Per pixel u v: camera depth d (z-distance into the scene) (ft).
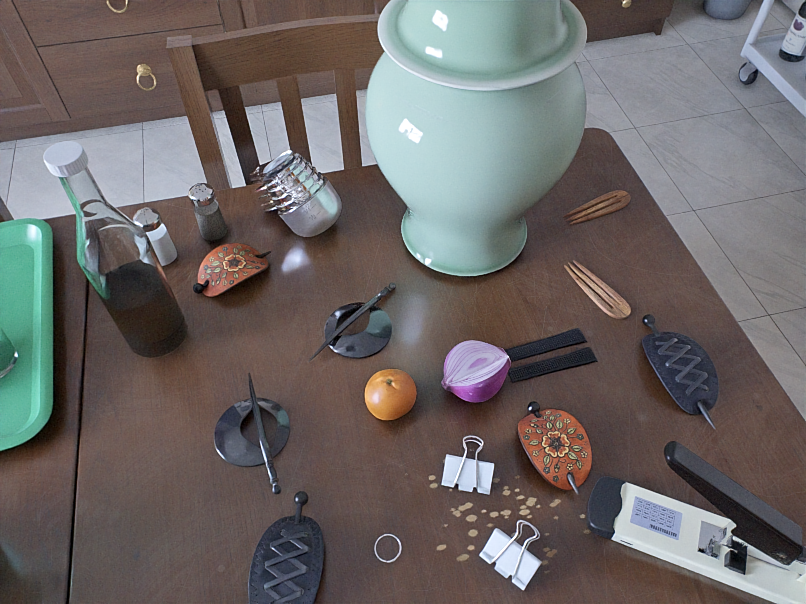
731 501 1.932
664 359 2.623
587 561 2.234
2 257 3.056
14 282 2.967
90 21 6.549
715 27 8.664
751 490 2.378
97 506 2.364
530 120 2.260
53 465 2.458
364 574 2.214
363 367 2.696
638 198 3.265
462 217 2.534
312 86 7.770
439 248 2.898
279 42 3.292
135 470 2.442
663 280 2.954
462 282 2.958
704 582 2.194
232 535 2.296
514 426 2.532
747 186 6.899
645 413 2.562
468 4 2.067
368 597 2.172
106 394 2.633
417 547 2.265
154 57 6.964
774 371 5.571
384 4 7.107
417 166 2.363
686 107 7.690
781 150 7.225
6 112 7.058
